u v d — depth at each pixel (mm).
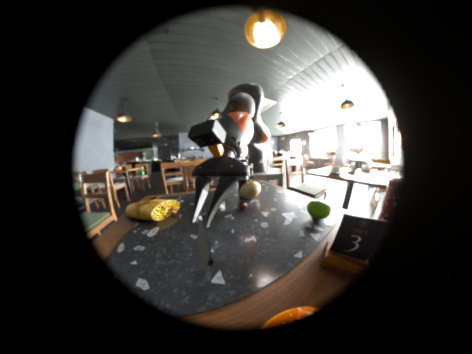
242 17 443
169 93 1642
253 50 887
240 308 56
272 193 395
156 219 202
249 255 132
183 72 1174
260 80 1536
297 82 1461
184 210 276
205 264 76
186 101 2103
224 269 108
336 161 3842
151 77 1065
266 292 73
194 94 1868
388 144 1648
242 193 342
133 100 1458
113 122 1992
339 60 693
